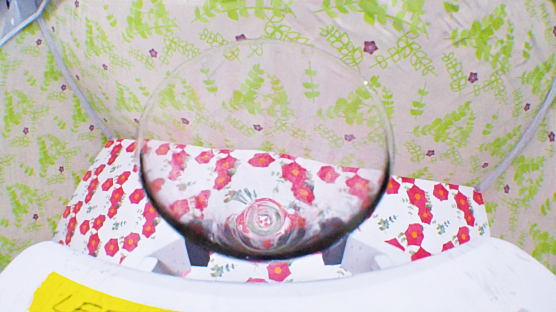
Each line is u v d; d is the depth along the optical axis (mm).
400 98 348
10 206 297
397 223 450
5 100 242
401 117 382
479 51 190
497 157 330
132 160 696
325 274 406
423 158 450
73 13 289
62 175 563
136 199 581
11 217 295
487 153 341
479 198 428
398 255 59
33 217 406
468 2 137
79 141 638
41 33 304
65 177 579
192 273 432
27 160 385
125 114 634
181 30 345
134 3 291
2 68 185
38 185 442
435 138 387
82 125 642
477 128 309
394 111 377
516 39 110
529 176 209
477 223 384
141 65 438
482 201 419
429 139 397
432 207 455
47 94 433
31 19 220
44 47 346
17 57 239
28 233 370
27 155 384
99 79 506
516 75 160
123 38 370
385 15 235
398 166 504
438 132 371
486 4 114
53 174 517
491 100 241
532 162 199
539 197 159
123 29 348
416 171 496
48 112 457
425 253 384
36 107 395
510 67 161
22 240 332
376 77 333
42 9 229
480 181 424
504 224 289
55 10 262
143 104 566
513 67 155
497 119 260
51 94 452
